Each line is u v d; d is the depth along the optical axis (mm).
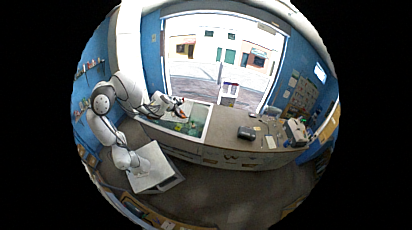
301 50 746
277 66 1437
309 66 826
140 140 1369
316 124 1215
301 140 464
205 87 3530
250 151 583
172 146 940
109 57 738
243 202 653
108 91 143
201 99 2779
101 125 147
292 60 1045
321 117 967
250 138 627
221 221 395
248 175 1055
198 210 579
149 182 386
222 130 738
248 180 978
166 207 526
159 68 1976
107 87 141
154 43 1531
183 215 468
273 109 803
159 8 835
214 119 838
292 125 628
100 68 632
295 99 1530
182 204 635
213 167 1205
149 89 2506
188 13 1036
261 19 733
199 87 3481
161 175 466
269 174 985
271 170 1043
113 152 208
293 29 530
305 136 479
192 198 746
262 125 813
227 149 612
